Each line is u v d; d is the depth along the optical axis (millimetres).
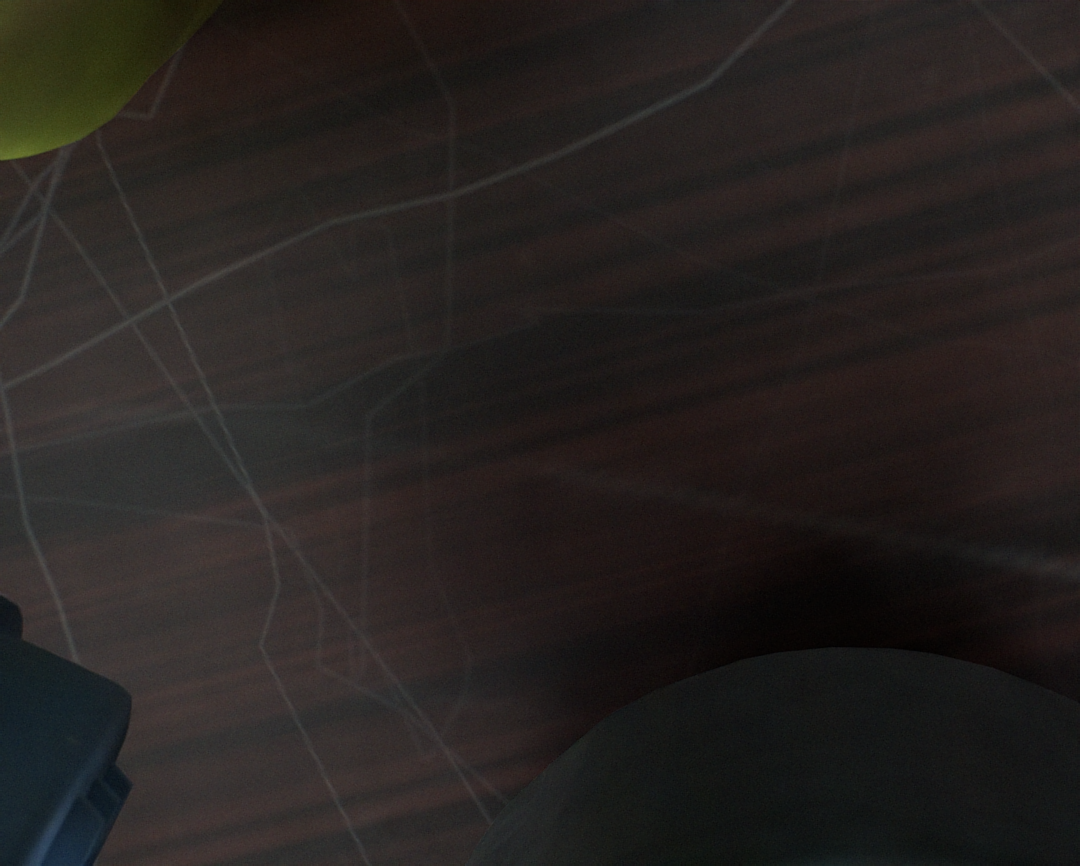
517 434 99
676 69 95
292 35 97
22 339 101
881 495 97
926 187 94
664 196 96
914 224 95
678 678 100
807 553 98
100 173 99
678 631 99
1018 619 97
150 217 99
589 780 74
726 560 98
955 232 95
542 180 97
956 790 64
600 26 95
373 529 100
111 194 99
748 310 96
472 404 99
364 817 103
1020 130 93
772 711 73
